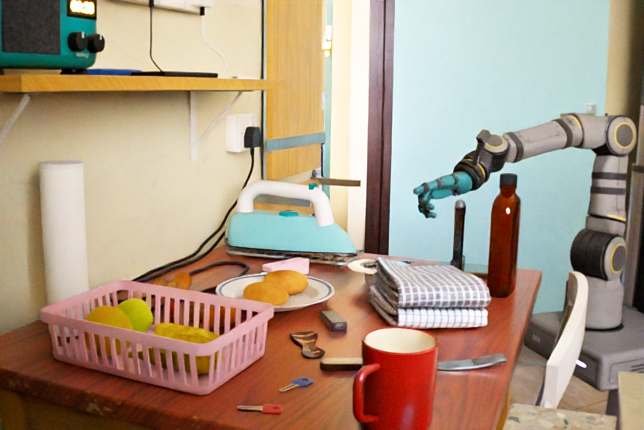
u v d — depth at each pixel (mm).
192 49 1444
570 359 826
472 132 2736
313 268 1393
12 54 823
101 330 833
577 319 869
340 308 1140
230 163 1636
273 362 909
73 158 1134
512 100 2663
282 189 1468
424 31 2739
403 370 690
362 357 722
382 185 2948
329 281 1300
